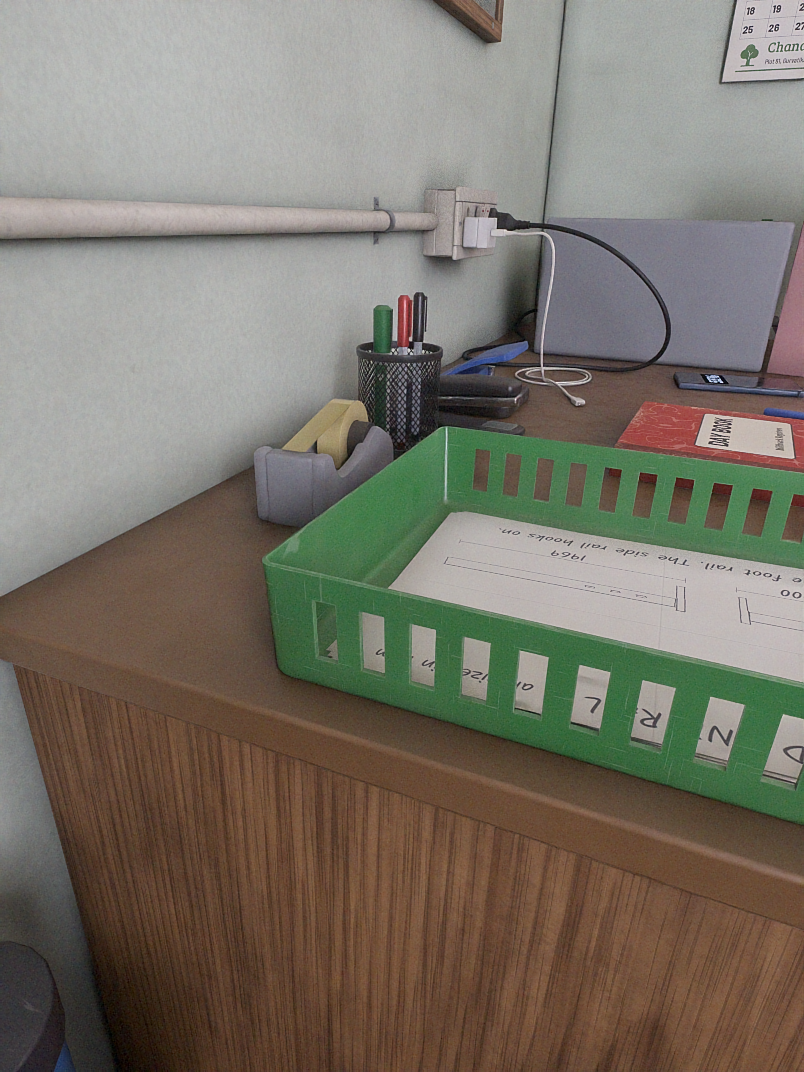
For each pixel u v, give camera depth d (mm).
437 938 357
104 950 518
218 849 405
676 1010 310
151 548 471
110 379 458
